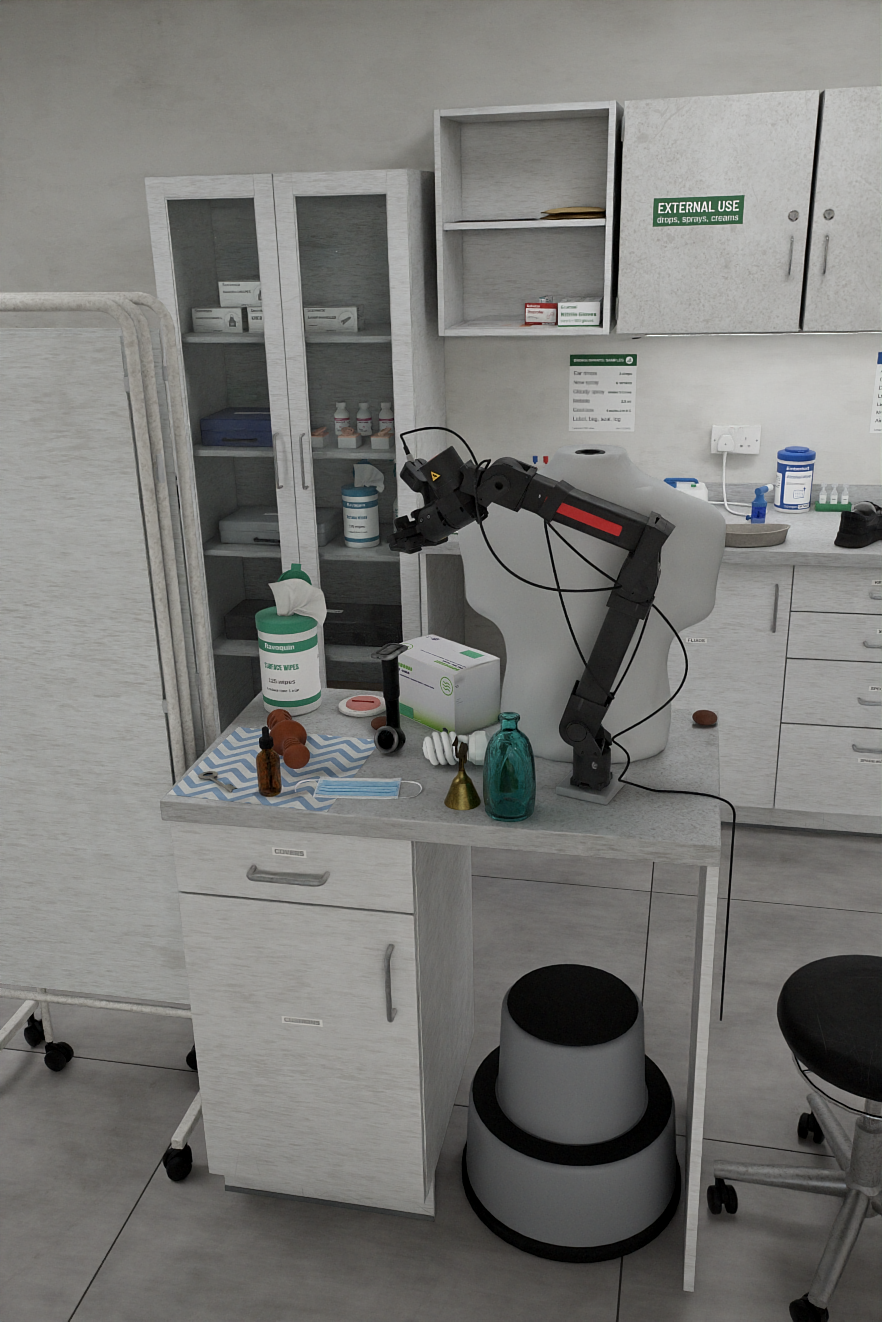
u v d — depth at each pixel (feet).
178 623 7.216
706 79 11.246
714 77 11.227
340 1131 7.073
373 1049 6.806
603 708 6.106
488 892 10.979
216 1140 7.307
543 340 12.385
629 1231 7.143
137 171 12.661
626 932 10.322
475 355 12.586
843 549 10.689
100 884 7.875
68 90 12.520
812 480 11.950
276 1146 7.221
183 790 6.510
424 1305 6.887
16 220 13.128
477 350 12.564
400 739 6.832
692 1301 6.873
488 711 7.177
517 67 11.545
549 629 6.416
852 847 11.592
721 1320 6.757
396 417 11.480
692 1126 6.525
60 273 13.233
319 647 12.528
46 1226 7.505
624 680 6.503
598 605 6.281
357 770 6.686
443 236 11.265
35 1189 7.790
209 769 6.749
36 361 6.662
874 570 10.652
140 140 12.542
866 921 10.402
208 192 11.108
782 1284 6.969
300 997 6.785
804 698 11.203
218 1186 7.758
